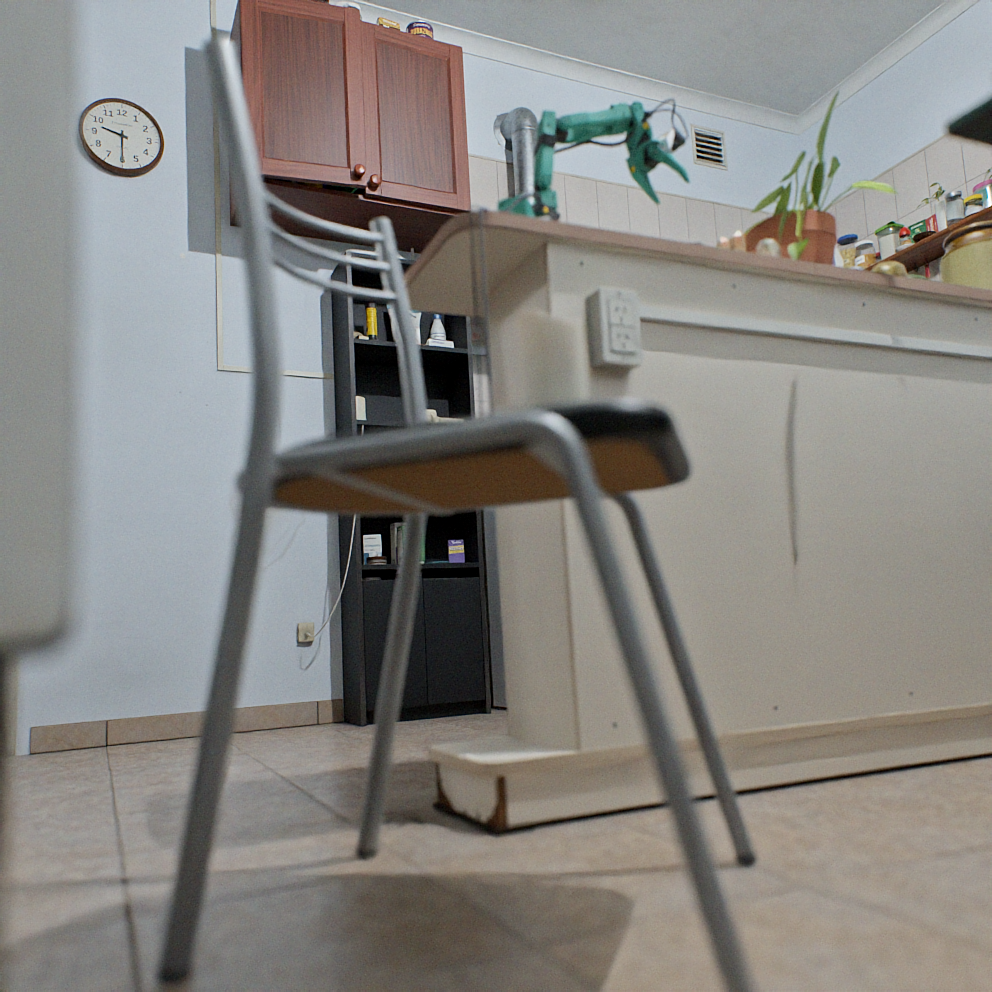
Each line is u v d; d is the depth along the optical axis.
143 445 2.710
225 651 0.733
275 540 2.834
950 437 1.639
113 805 1.563
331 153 2.730
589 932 0.775
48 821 1.447
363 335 3.066
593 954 0.721
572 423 0.709
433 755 1.326
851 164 3.870
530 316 0.937
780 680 1.384
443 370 3.177
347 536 2.821
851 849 1.001
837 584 1.466
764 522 1.420
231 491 2.800
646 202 3.708
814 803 1.248
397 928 0.812
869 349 1.585
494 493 0.954
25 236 0.354
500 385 1.471
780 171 4.074
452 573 3.070
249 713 2.714
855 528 1.503
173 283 2.825
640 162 1.509
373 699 2.677
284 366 2.936
